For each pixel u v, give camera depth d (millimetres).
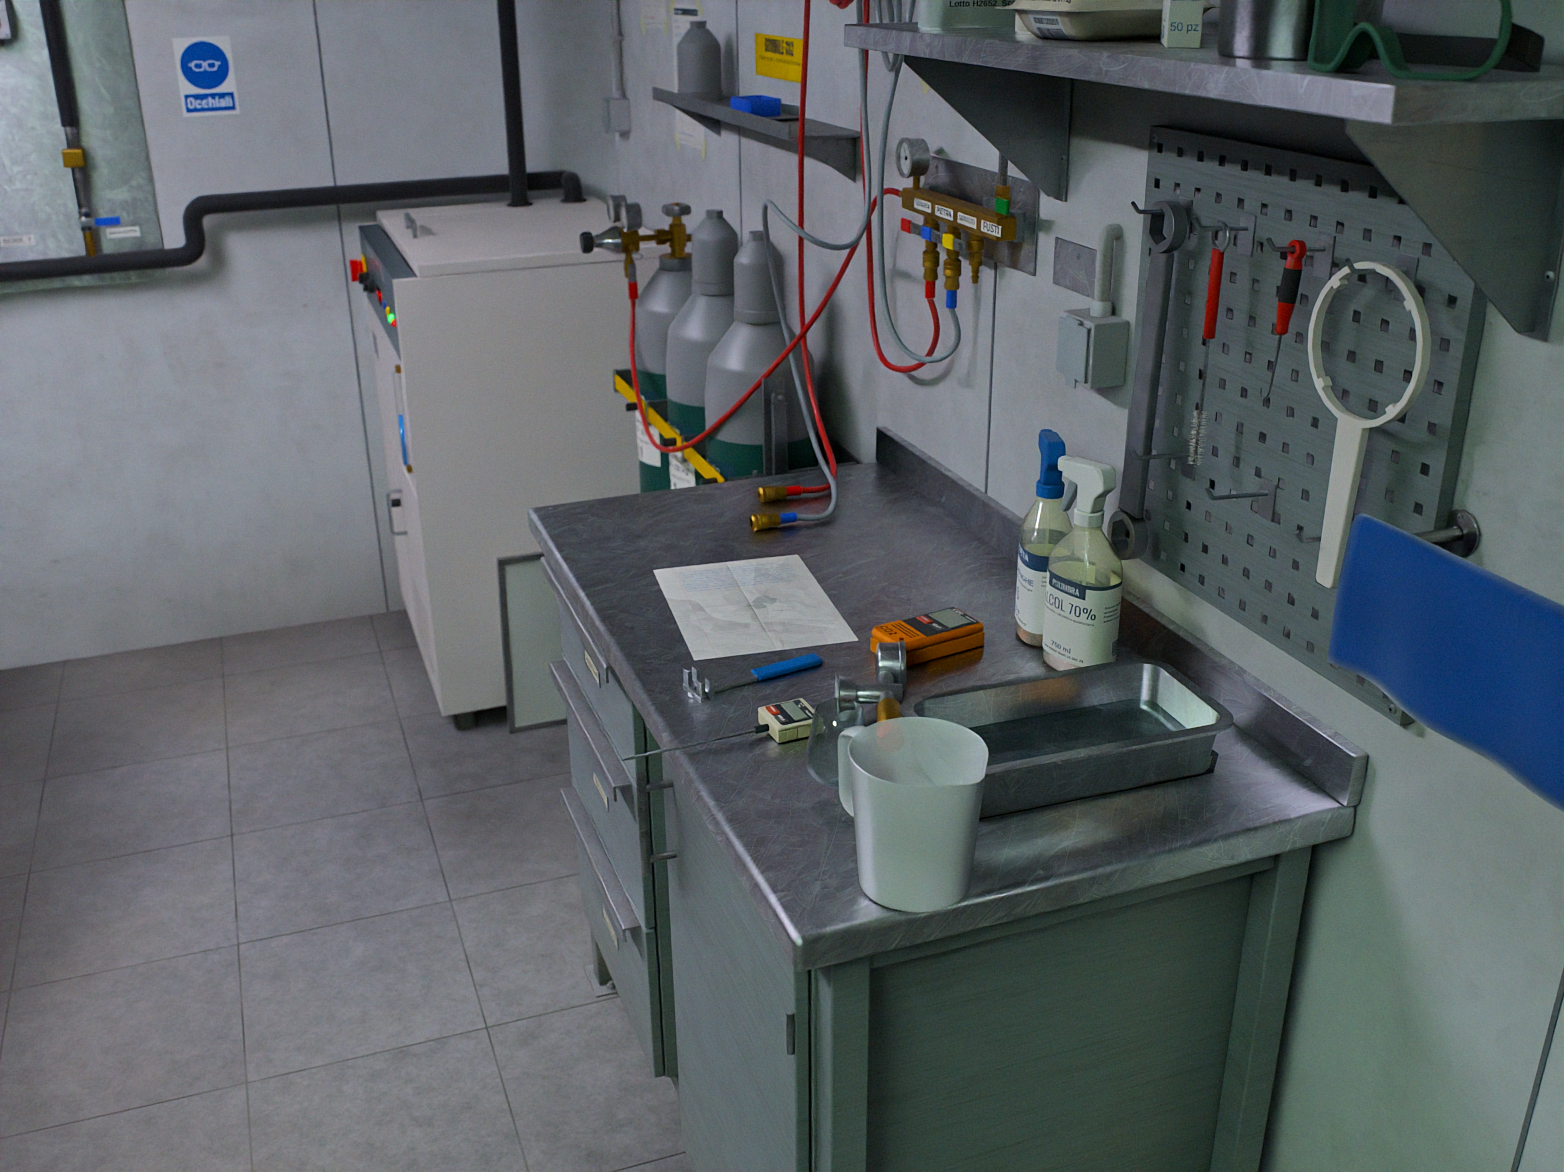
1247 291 1520
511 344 3204
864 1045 1417
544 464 3331
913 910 1339
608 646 1885
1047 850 1432
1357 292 1369
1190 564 1690
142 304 3653
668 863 1860
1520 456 1241
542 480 3343
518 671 3442
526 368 3235
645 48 3523
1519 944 1321
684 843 1761
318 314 3810
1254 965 1595
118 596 3897
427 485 3255
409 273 3136
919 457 2349
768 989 1506
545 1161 2267
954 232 2080
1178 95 1611
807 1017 1438
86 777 3345
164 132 3527
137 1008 2604
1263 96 1089
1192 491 1666
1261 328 1508
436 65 3685
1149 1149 1694
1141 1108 1661
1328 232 1393
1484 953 1365
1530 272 1177
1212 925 1588
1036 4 1422
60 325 3605
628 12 3616
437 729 3539
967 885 1360
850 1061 1418
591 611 1969
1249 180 1490
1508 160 1128
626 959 2237
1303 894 1557
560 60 3784
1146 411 1659
